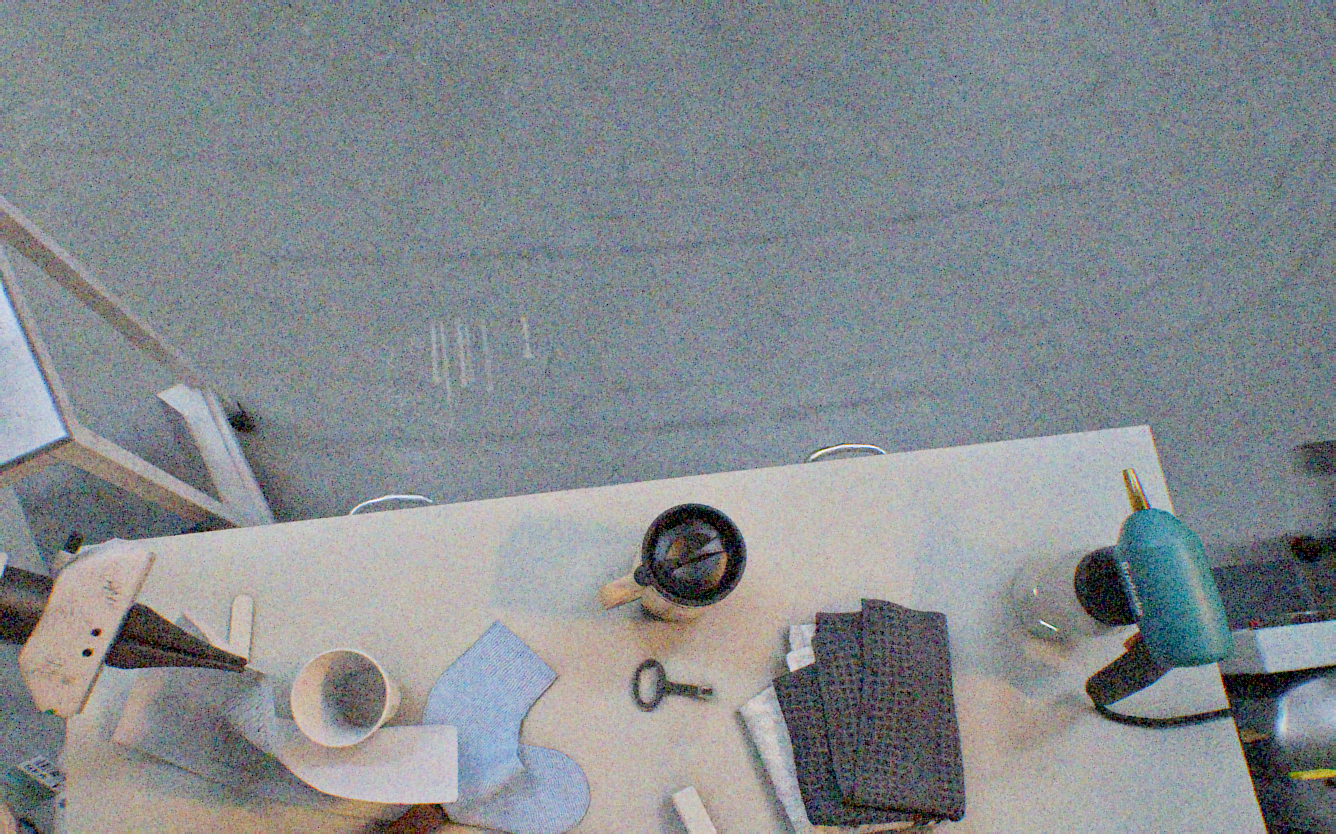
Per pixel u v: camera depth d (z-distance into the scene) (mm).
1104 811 775
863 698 737
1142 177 1919
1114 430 859
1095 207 1896
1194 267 1874
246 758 747
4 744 1539
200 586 781
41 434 813
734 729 776
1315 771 905
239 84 1864
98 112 1832
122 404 1691
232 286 1758
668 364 1764
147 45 1874
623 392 1746
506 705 768
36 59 1853
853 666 750
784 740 763
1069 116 1946
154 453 1346
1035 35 1991
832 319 1805
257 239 1784
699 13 1962
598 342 1768
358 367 1731
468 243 1804
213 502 1170
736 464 1723
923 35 1977
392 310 1762
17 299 869
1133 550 653
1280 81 1992
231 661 635
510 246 1807
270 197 1807
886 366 1787
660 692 773
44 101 1831
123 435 1350
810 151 1894
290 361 1727
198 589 781
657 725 773
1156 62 1990
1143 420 1787
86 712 752
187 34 1885
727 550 699
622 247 1819
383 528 802
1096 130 1941
